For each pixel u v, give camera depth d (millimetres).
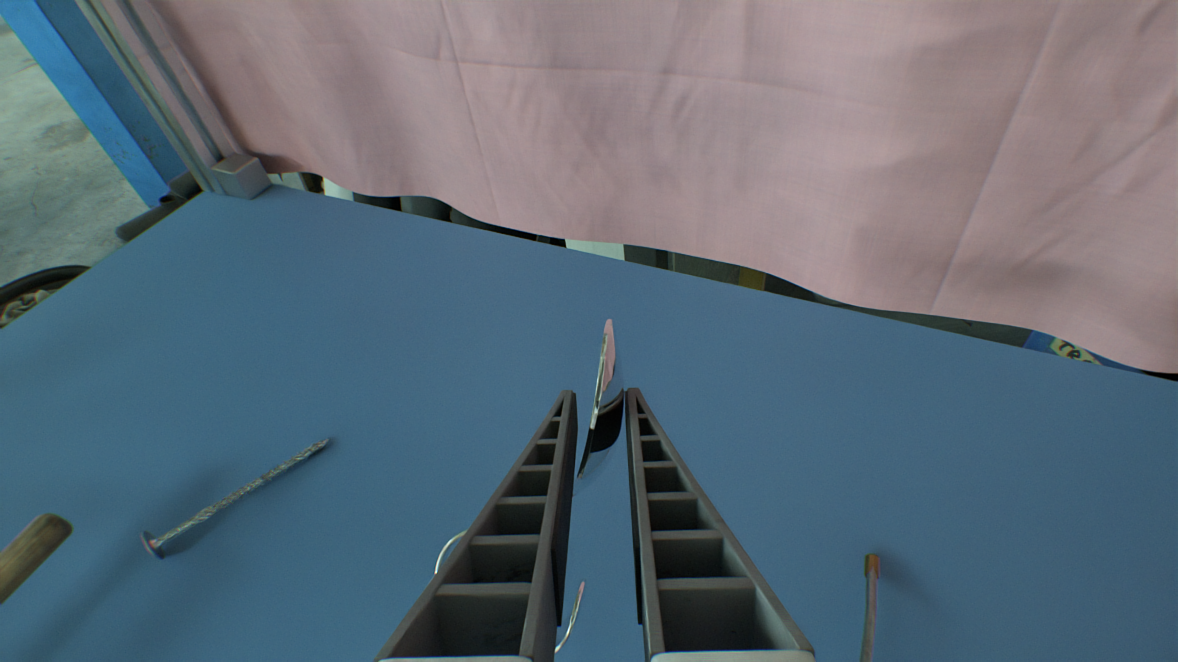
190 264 616
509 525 141
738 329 478
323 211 659
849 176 413
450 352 493
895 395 421
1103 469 369
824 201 438
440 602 112
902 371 434
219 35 610
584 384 456
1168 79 314
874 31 347
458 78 499
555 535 128
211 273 601
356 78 568
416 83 532
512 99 491
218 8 588
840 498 373
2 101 3318
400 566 372
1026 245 404
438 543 380
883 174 399
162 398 490
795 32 375
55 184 2579
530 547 125
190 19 600
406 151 619
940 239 420
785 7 368
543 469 154
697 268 1356
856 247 446
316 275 582
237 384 493
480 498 398
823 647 318
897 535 354
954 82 346
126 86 1919
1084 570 330
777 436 408
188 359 519
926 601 328
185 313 562
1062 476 368
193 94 644
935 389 421
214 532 401
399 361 492
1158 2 295
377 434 443
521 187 556
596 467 184
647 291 519
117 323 562
